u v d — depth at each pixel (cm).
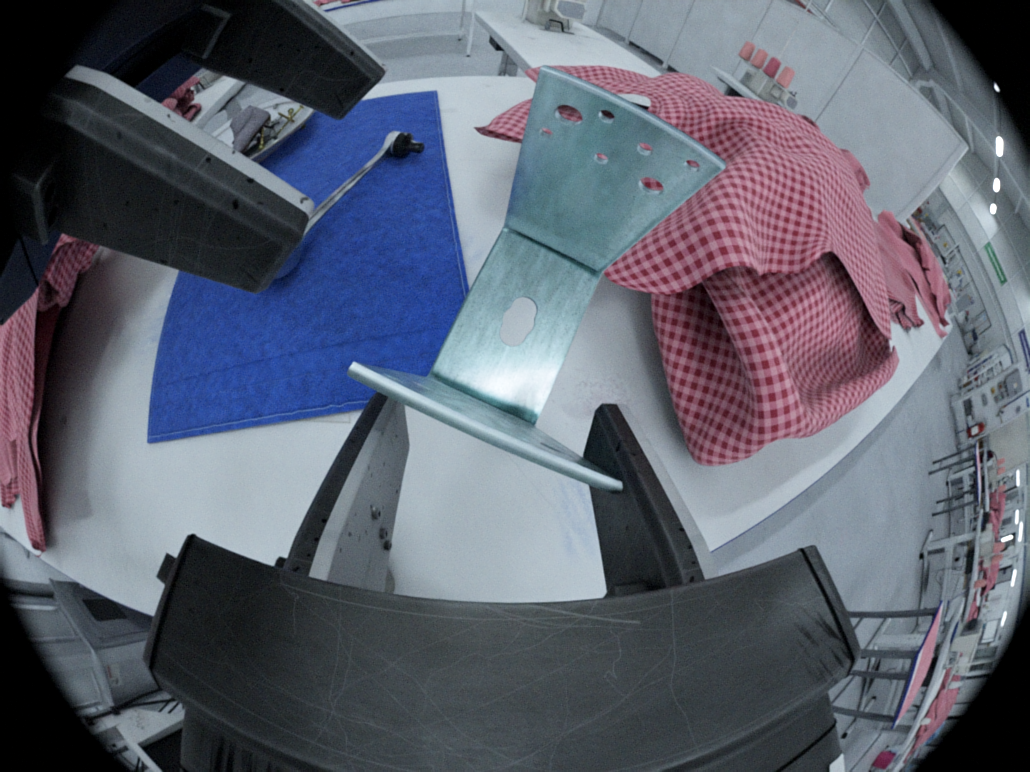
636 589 5.0
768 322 25.0
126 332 23.9
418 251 33.4
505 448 6.6
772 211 21.7
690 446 28.1
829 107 140.5
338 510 5.0
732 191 19.7
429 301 31.5
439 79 52.3
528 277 18.3
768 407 19.8
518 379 18.0
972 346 486.3
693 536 5.1
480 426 6.6
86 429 17.4
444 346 17.6
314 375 27.2
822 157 20.1
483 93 50.8
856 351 28.3
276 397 25.8
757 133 22.3
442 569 23.8
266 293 29.2
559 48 74.0
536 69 37.1
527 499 26.9
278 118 38.8
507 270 18.1
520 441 6.7
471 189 38.7
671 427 31.1
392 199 35.9
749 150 21.3
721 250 19.2
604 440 8.4
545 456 6.7
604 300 35.2
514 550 25.2
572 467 6.8
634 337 34.1
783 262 22.7
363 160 38.3
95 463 16.8
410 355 29.3
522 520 26.2
